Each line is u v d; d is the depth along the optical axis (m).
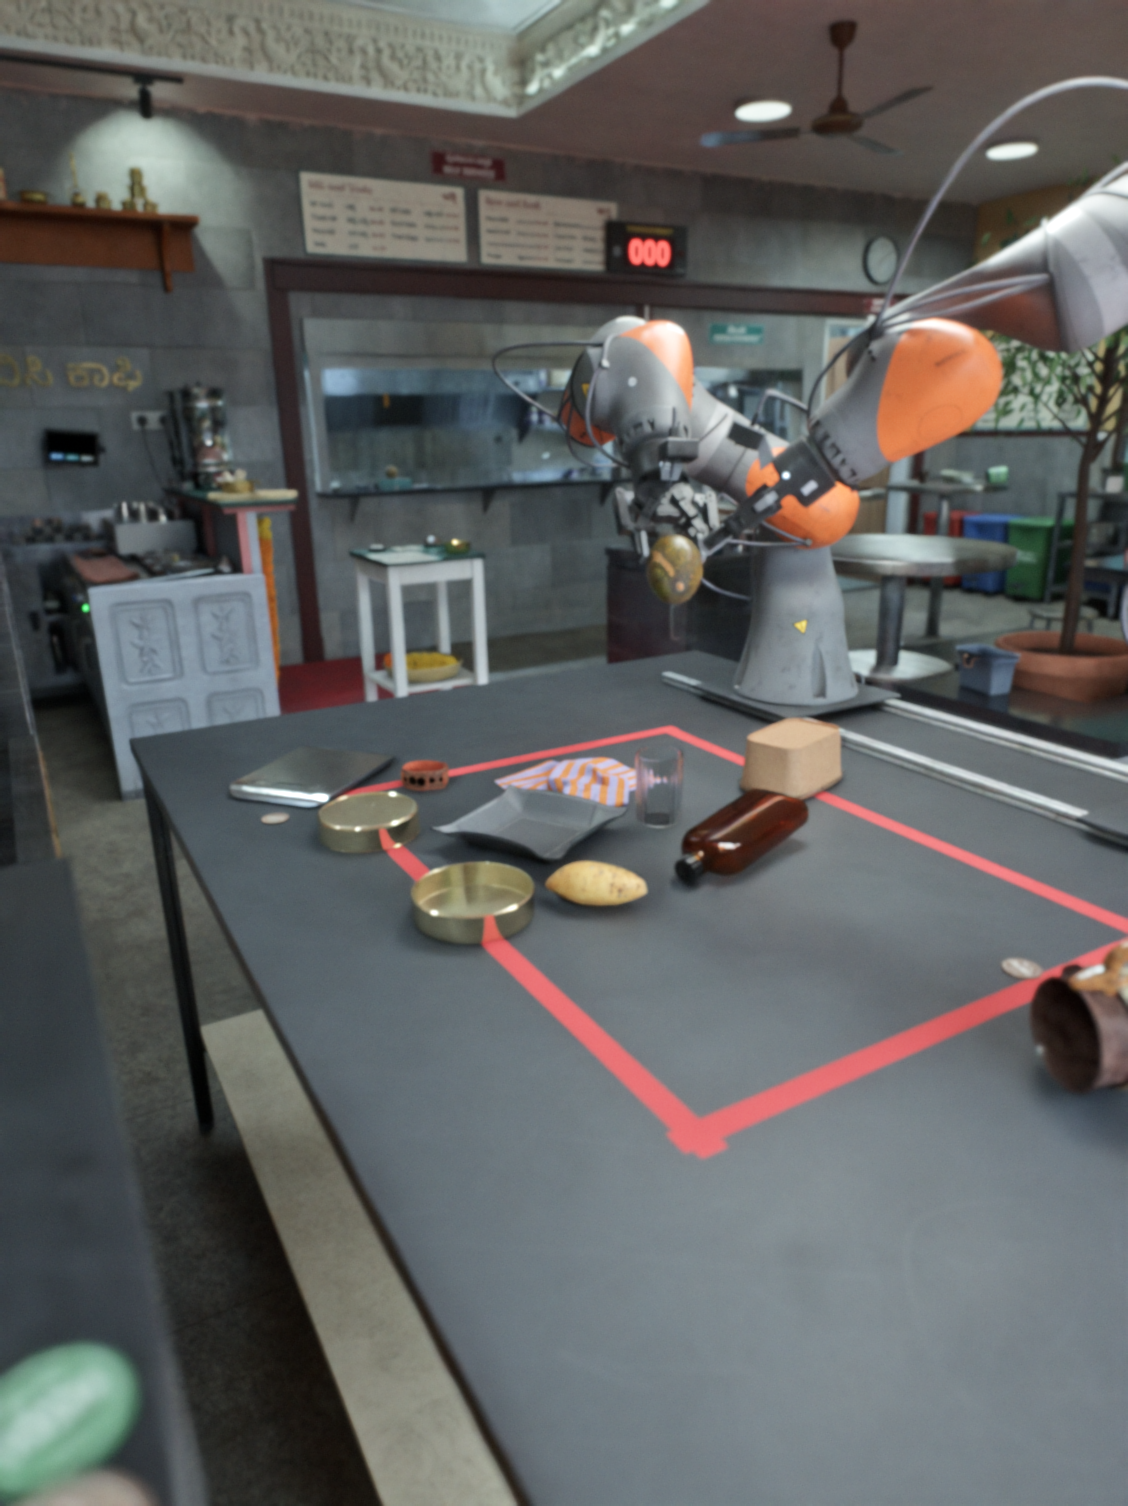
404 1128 0.790
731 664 2.276
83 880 3.238
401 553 3.865
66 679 5.153
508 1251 0.670
